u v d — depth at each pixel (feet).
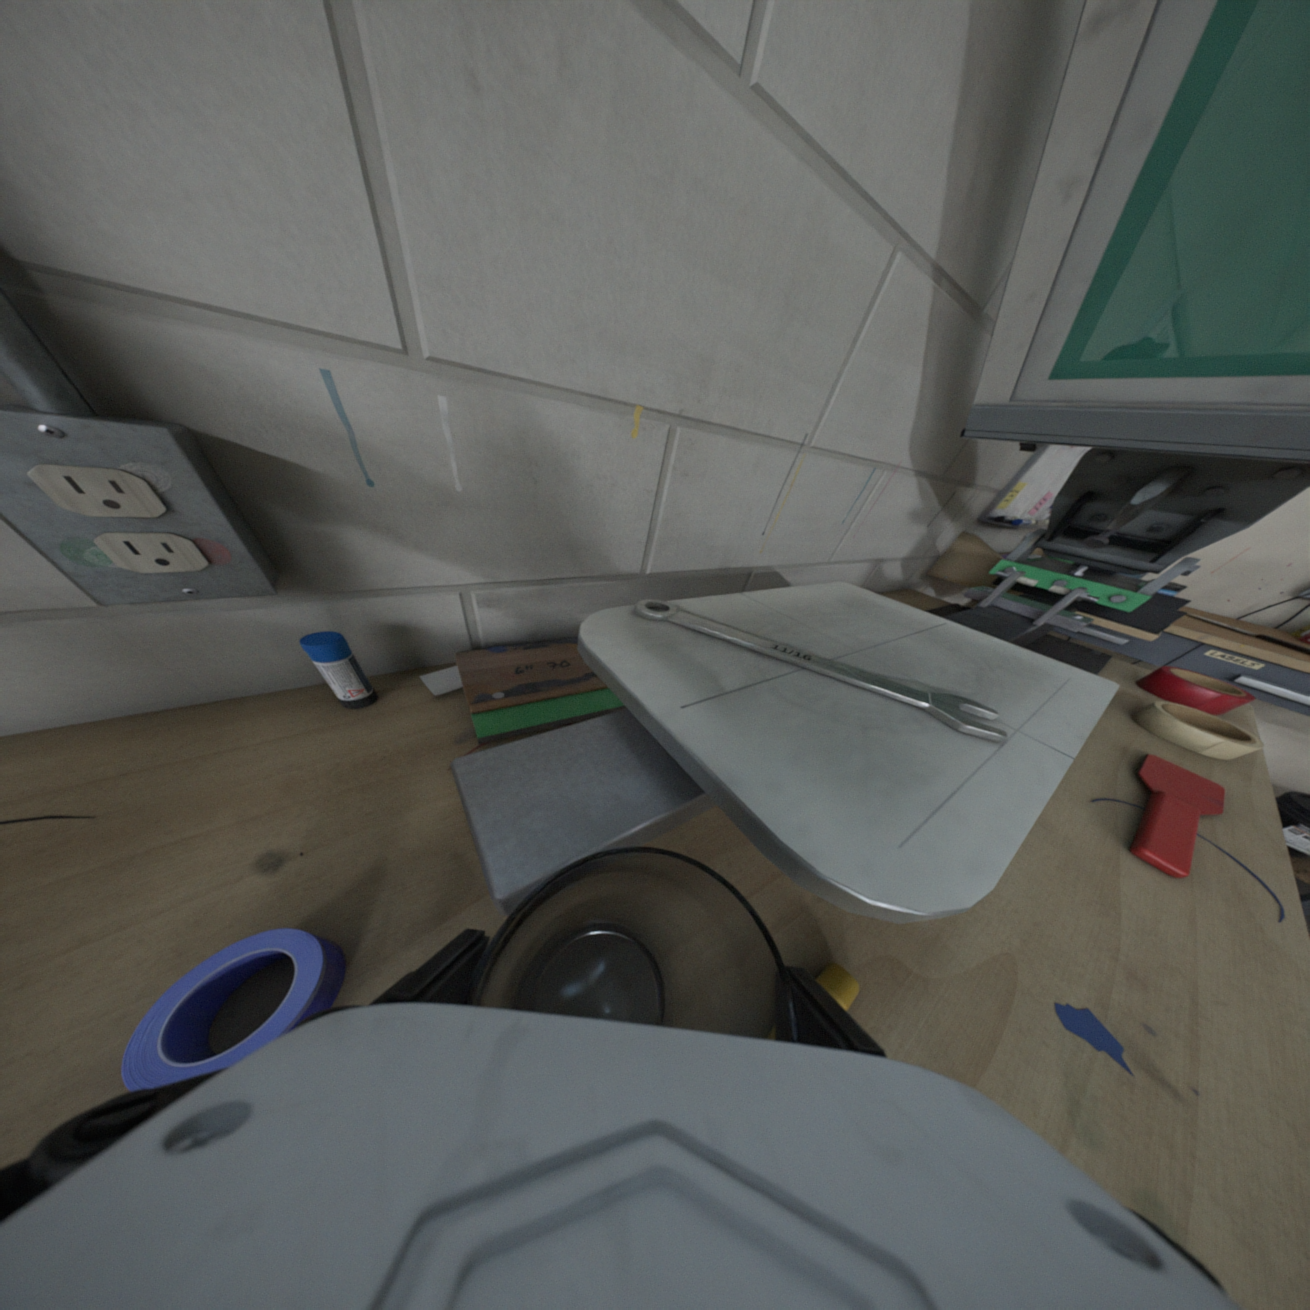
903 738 0.585
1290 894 0.954
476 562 1.088
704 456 1.229
